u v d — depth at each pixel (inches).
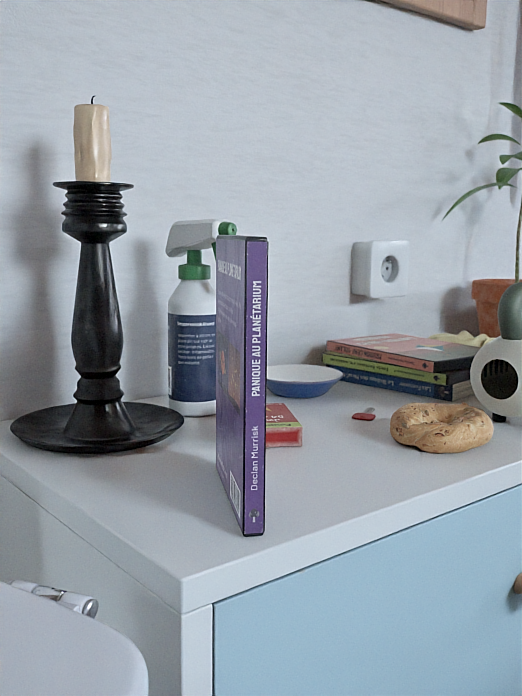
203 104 32.44
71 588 20.59
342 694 19.82
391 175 41.02
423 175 42.81
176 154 31.90
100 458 23.86
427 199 43.34
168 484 21.50
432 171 43.29
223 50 32.73
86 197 24.70
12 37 26.78
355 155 38.98
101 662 10.90
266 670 17.78
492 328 43.12
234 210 34.33
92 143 24.74
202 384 28.96
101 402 26.00
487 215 47.48
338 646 19.43
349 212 39.27
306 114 36.38
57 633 11.62
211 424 28.20
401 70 40.39
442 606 22.40
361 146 39.18
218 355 21.63
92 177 24.78
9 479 23.94
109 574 18.50
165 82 31.08
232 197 34.15
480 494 22.85
